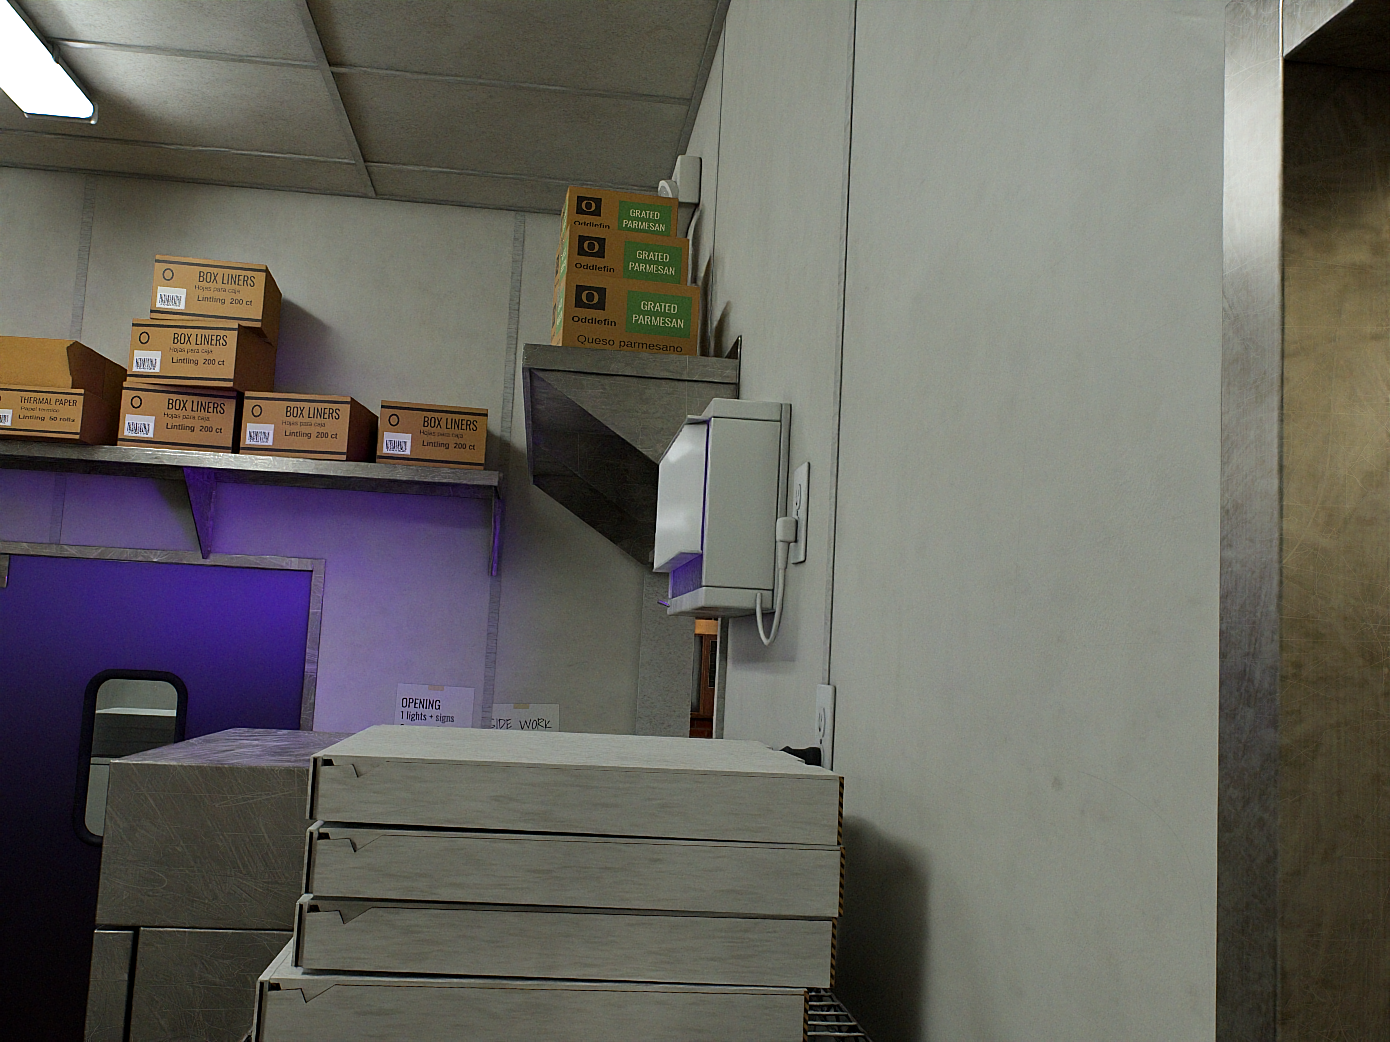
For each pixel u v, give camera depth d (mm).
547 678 3847
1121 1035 656
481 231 3955
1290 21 533
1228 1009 533
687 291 2369
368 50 2957
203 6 2789
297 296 3873
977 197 970
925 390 1075
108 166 3788
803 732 1475
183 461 3454
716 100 2785
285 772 1427
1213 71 623
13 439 3412
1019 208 879
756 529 1655
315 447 3496
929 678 1014
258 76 3125
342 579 3808
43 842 3659
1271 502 525
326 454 3494
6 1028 3602
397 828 937
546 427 2860
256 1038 898
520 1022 915
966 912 896
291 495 3815
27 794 3667
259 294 3531
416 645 3814
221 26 2877
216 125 3440
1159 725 636
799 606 1544
